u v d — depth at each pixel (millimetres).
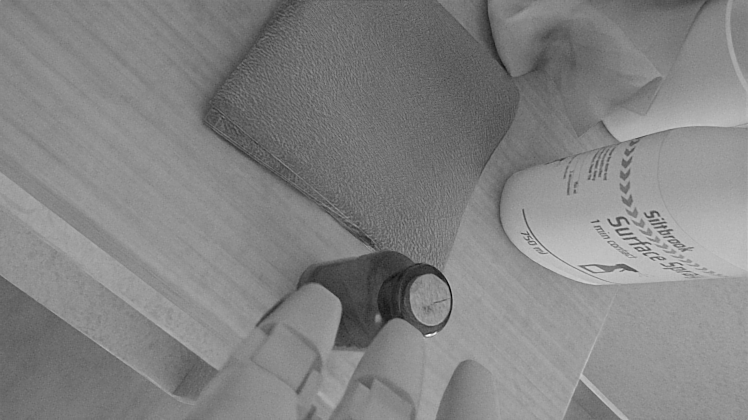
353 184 326
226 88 298
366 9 345
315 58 324
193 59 303
